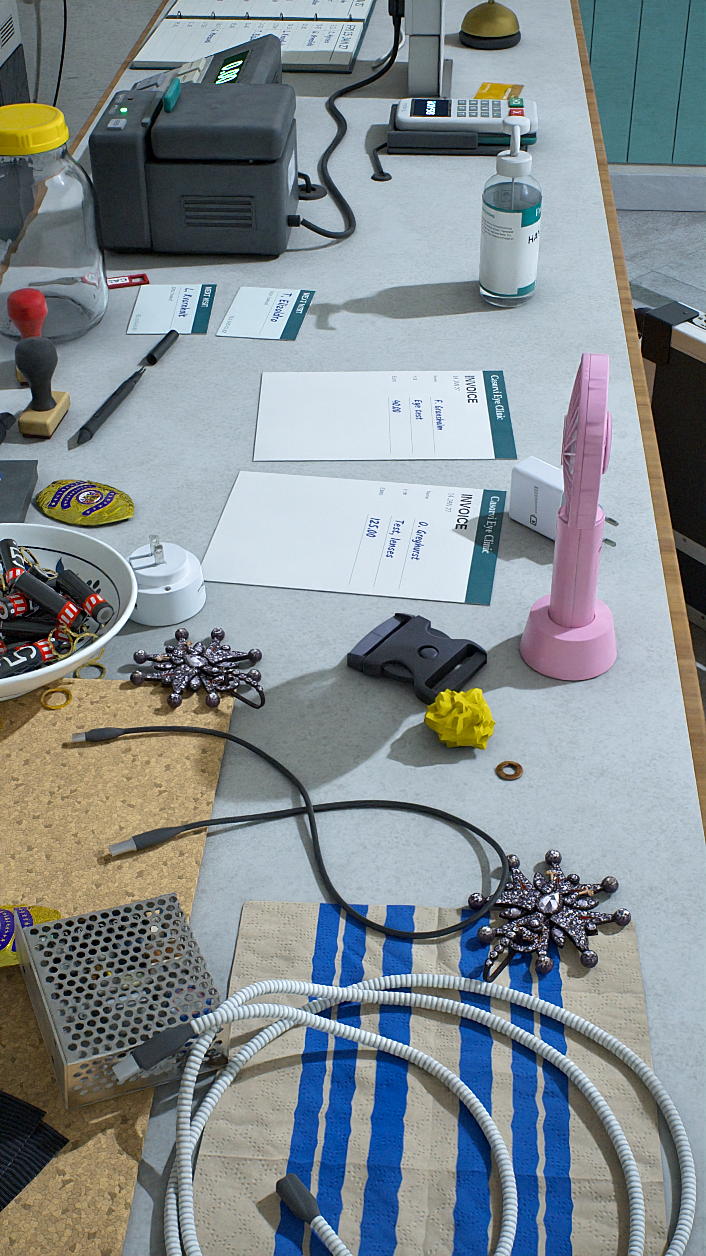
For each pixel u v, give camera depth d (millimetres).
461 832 872
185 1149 690
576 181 1669
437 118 1726
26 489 1141
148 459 1204
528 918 810
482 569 1078
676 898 830
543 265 1492
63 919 759
